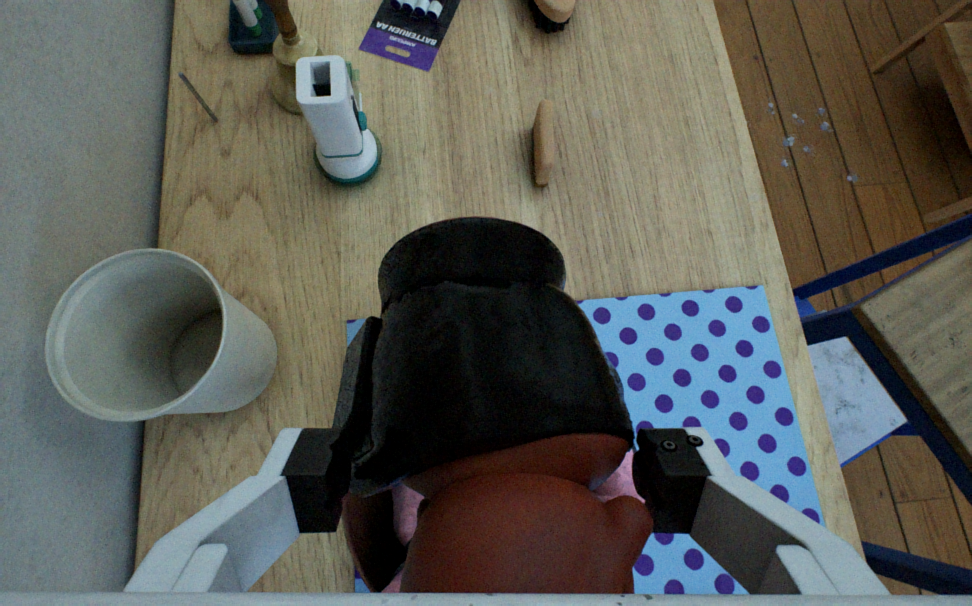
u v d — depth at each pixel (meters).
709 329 0.468
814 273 1.306
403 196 0.499
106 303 0.359
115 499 0.415
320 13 0.554
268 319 0.462
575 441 0.107
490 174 0.508
